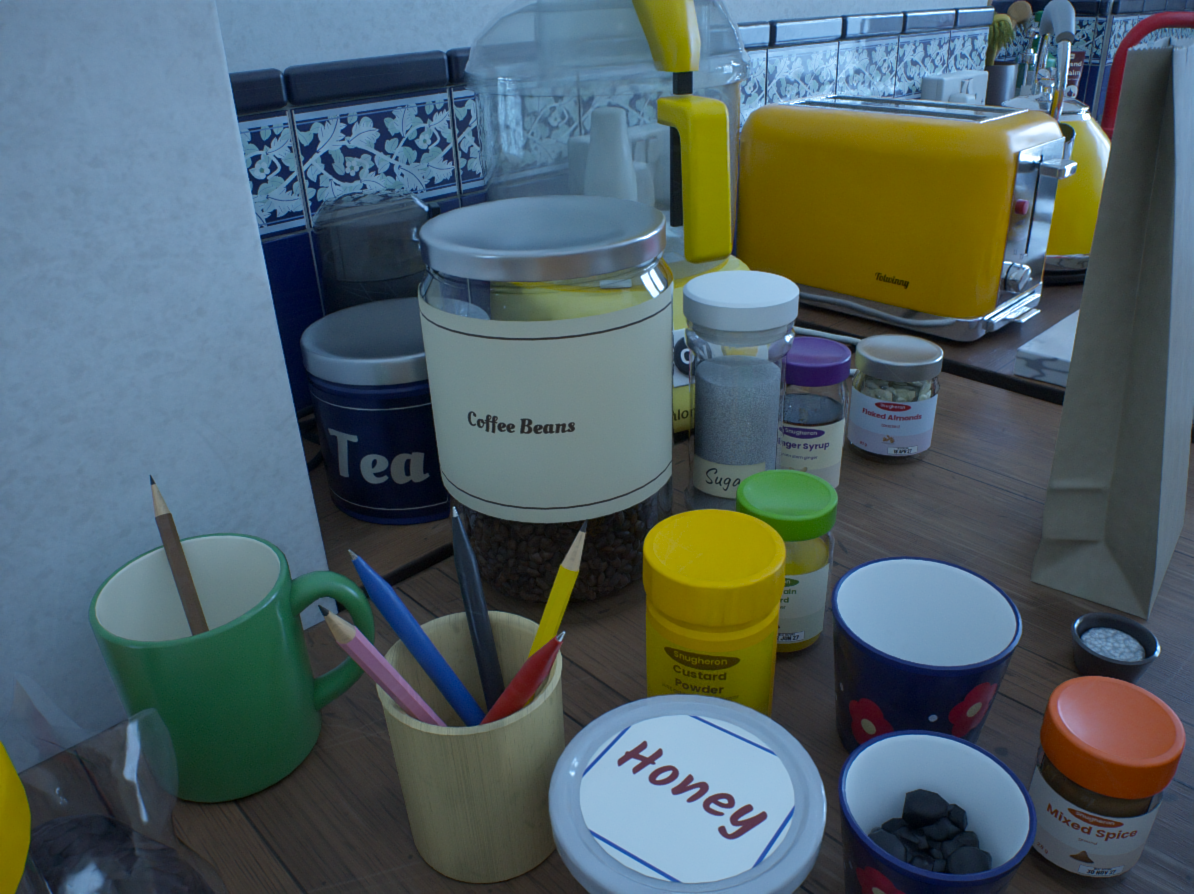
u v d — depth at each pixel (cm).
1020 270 82.2
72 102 36.5
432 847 36.1
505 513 47.8
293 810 40.0
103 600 39.1
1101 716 33.6
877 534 57.9
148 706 37.4
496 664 37.5
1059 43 90.3
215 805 40.3
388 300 66.0
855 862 31.6
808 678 46.5
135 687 37.1
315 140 71.1
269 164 69.2
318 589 40.3
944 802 33.8
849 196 85.8
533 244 43.2
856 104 90.4
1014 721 43.1
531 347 43.0
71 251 38.3
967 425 71.0
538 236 44.5
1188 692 44.1
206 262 42.6
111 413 41.7
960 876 28.8
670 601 37.7
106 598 39.4
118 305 40.4
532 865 36.7
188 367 43.6
